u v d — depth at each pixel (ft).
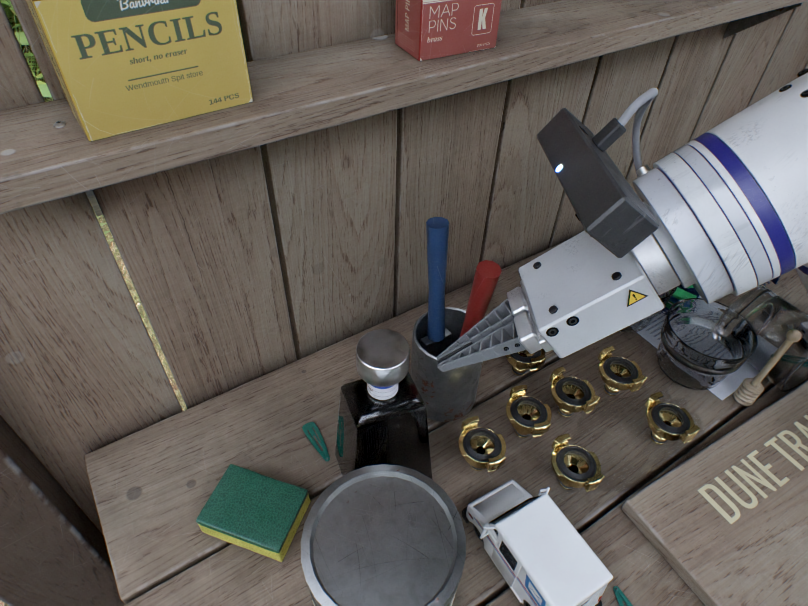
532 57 1.443
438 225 1.532
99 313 1.523
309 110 1.177
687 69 2.392
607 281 1.151
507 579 1.484
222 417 1.865
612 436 1.857
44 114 1.103
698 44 2.324
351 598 1.122
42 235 1.311
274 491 1.602
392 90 1.263
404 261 2.118
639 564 1.559
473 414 1.904
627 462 1.789
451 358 1.381
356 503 1.265
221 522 1.533
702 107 2.660
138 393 1.778
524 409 1.813
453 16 1.320
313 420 1.867
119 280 1.496
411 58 1.368
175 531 1.588
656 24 1.640
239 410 1.887
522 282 1.380
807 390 1.947
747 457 1.748
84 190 1.021
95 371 1.633
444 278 1.651
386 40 1.451
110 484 1.683
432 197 1.986
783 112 0.994
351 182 1.736
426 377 1.735
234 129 1.110
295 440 1.811
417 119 1.730
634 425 1.891
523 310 1.311
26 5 1.039
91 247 1.396
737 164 1.003
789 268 1.060
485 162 2.030
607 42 1.569
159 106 1.062
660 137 2.613
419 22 1.295
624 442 1.842
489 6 1.348
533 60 1.452
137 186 1.366
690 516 1.604
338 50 1.391
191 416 1.865
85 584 1.995
